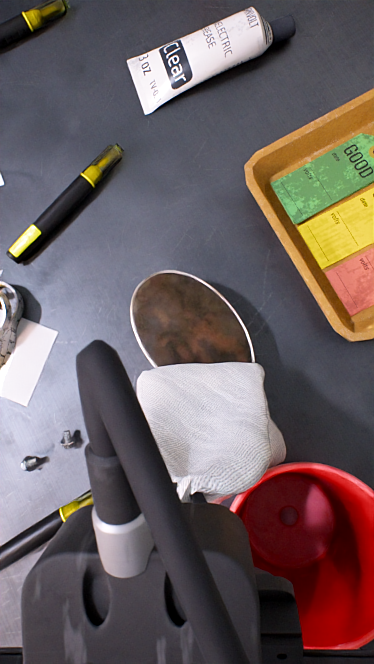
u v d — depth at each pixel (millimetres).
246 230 421
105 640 94
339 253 407
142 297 385
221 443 276
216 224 424
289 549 371
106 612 96
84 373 75
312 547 370
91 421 77
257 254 417
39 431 406
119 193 435
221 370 343
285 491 377
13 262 432
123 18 462
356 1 448
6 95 458
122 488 84
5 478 402
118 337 414
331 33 445
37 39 465
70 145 446
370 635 279
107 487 83
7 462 404
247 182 397
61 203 419
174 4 461
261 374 341
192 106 443
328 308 376
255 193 395
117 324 416
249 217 423
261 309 410
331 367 398
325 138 417
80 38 462
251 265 416
